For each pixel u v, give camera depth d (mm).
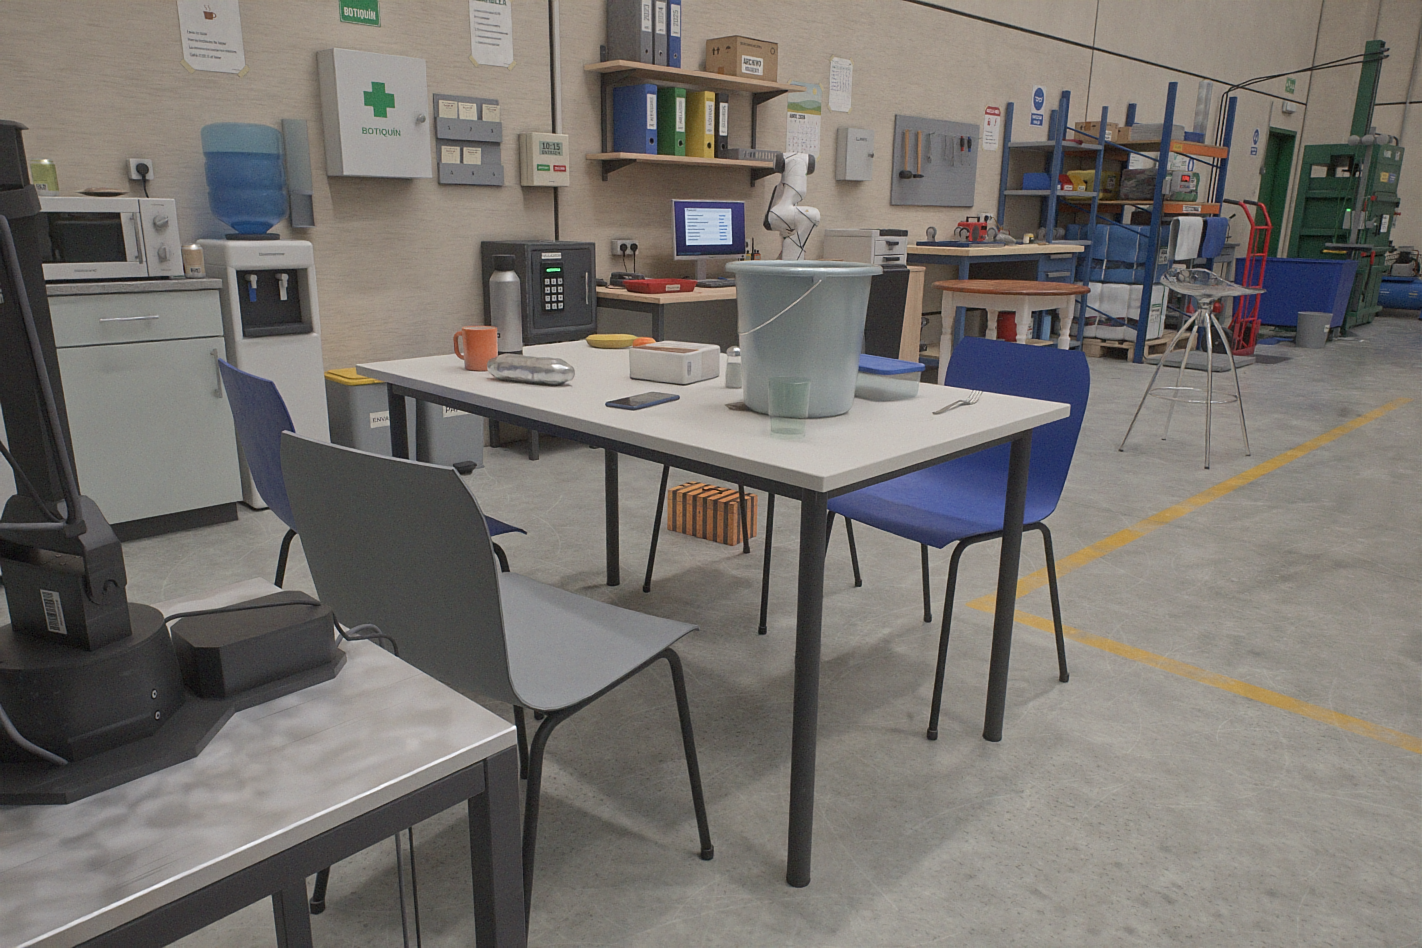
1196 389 4817
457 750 744
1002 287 4934
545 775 1975
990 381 2439
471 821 798
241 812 665
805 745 1586
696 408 1860
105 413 3148
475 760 756
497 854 791
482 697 2286
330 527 1362
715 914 1590
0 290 667
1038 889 1659
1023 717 2227
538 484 4061
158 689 751
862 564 3185
